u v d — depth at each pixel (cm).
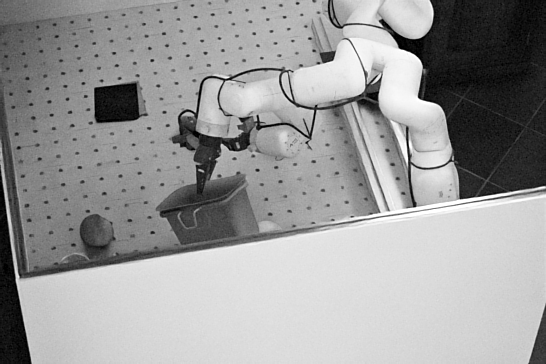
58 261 360.5
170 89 400.5
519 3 491.2
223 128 333.0
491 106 508.4
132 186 377.2
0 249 360.0
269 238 266.6
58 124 390.9
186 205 327.4
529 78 518.2
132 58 408.1
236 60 408.6
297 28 417.9
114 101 395.2
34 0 411.3
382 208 369.2
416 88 317.7
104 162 382.4
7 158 278.4
